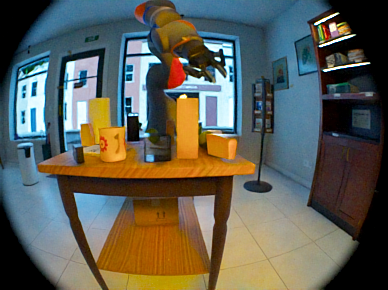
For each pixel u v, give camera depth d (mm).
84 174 442
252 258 939
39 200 1422
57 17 1697
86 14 1962
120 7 2034
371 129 912
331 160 1224
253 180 2344
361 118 1036
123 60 2844
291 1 1604
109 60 2613
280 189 2022
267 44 2739
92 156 563
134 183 521
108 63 2611
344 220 939
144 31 2594
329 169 1245
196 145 554
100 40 2520
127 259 679
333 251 756
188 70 453
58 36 2349
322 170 1344
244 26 2744
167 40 526
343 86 1012
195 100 533
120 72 2764
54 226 1076
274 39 2470
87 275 694
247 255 977
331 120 1354
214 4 2132
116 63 2639
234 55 3036
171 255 742
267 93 1881
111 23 2483
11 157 2573
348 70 1011
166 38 522
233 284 735
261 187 2069
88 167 441
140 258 700
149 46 859
